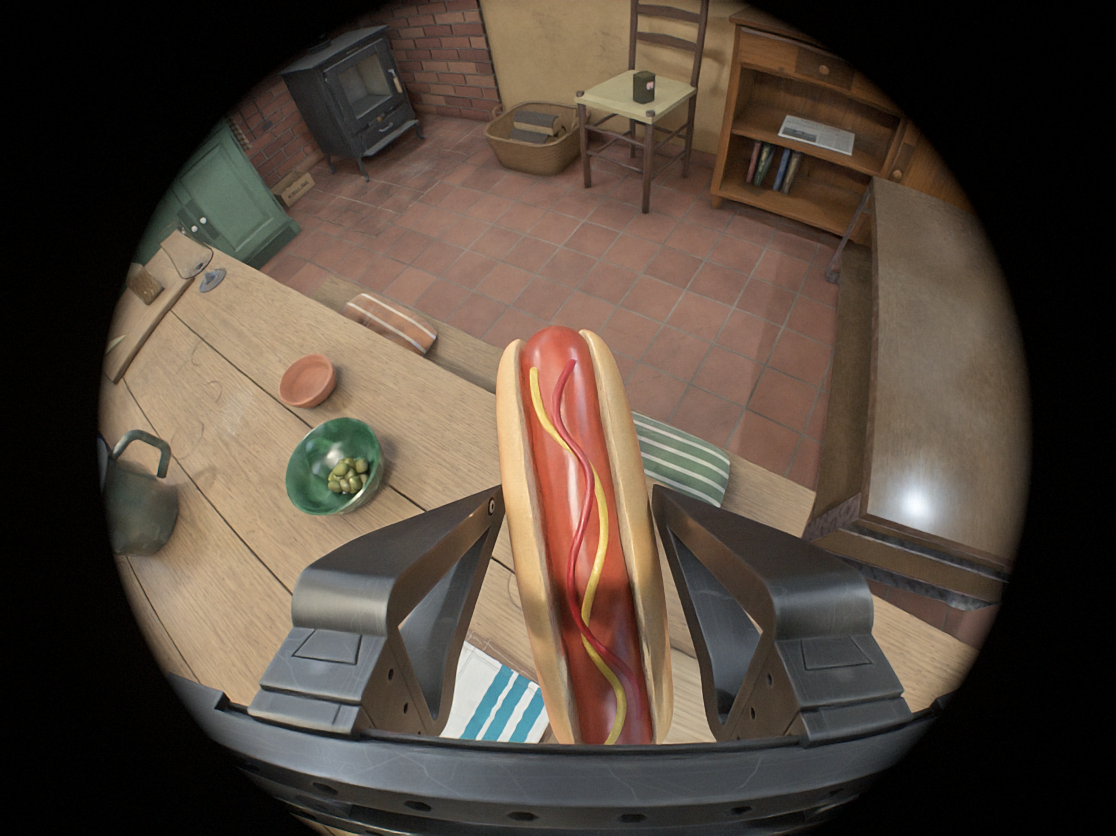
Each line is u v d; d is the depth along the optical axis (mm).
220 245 1774
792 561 76
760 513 752
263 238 1949
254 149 2083
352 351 630
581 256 1745
